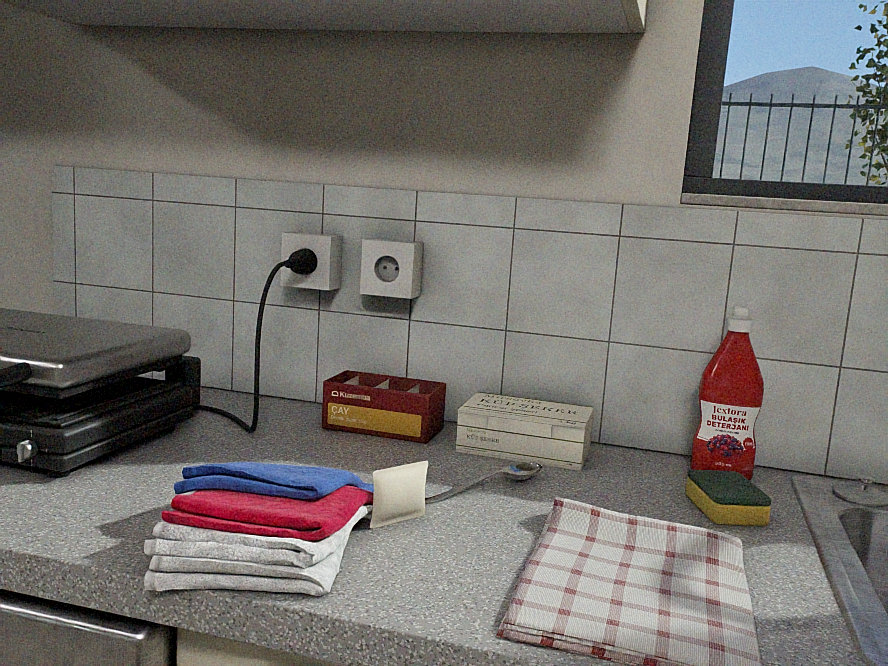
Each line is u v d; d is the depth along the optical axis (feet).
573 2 2.948
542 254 3.861
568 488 3.285
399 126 3.985
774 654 2.164
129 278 4.512
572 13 3.311
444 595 2.351
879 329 3.511
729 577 2.554
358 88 4.014
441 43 3.870
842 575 2.638
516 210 3.865
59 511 2.763
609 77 3.683
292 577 2.286
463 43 3.842
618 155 3.721
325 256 4.010
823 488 3.474
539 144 3.811
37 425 3.044
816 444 3.647
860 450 3.601
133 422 3.354
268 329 4.321
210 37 4.192
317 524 2.358
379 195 4.043
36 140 4.570
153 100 4.334
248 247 4.284
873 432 3.576
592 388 3.888
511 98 3.817
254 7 3.605
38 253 4.676
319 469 2.740
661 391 3.800
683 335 3.737
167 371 3.782
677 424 3.802
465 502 3.064
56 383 2.957
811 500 3.310
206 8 3.703
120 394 3.465
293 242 4.046
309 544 2.294
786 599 2.474
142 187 4.407
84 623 2.446
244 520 2.429
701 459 3.519
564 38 3.713
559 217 3.814
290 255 3.967
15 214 4.680
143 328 3.647
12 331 3.401
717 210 3.620
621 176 3.730
